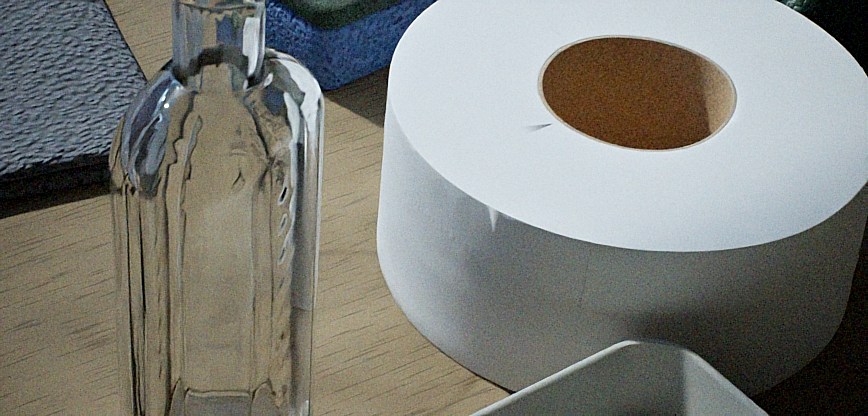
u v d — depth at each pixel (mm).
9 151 592
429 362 547
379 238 575
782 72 566
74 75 625
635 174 524
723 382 497
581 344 522
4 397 526
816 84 563
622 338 519
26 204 589
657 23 582
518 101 547
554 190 517
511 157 527
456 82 552
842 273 544
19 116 607
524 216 508
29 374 533
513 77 556
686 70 576
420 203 533
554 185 519
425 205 531
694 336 520
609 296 510
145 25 666
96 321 551
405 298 557
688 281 507
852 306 576
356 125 629
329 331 554
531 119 541
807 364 555
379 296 567
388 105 549
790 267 518
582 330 519
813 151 538
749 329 524
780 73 566
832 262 532
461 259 527
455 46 566
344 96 641
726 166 530
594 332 519
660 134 593
